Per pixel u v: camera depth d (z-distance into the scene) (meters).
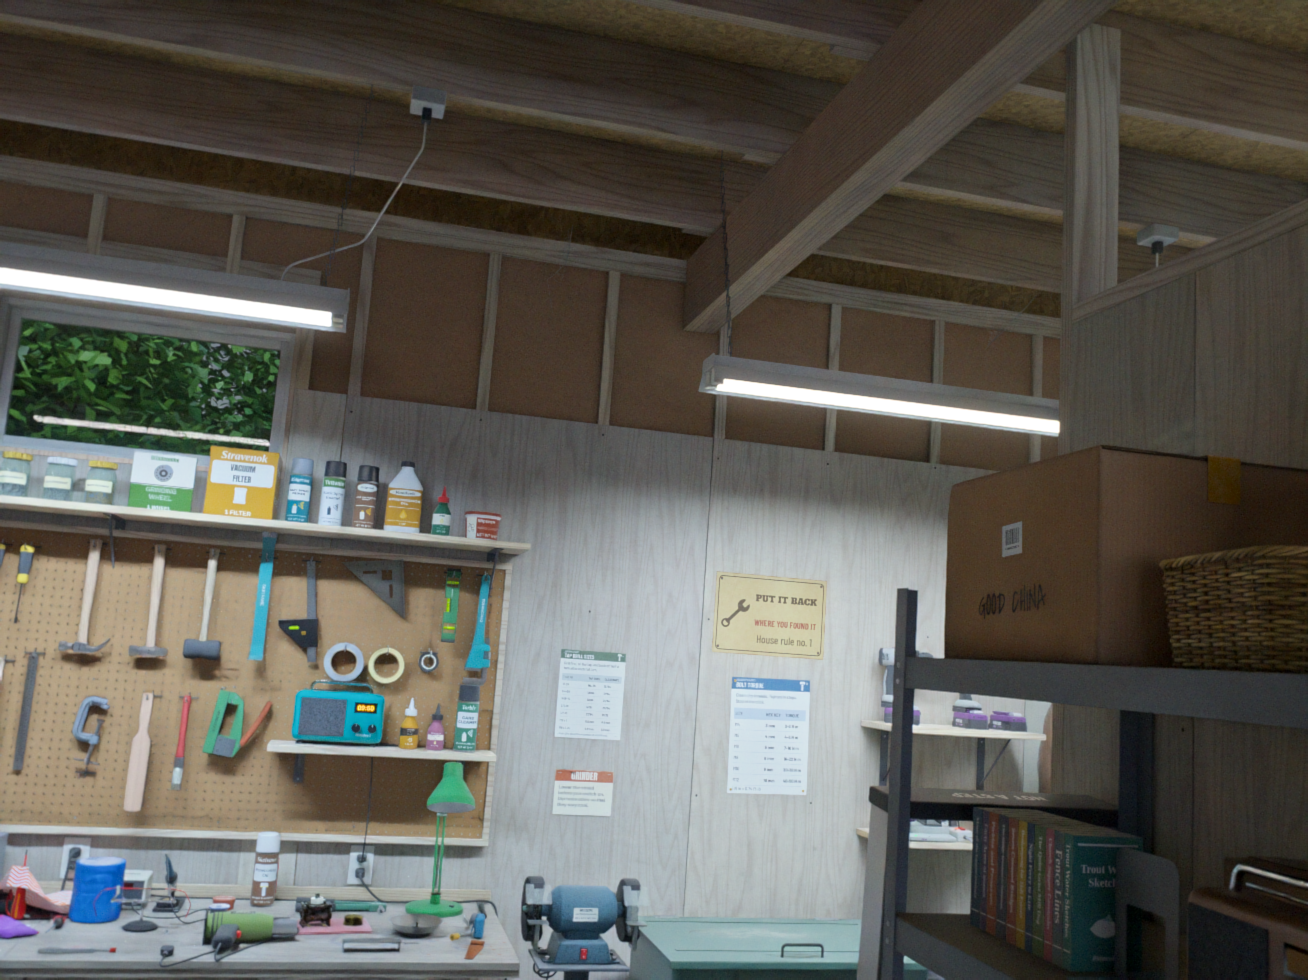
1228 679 1.180
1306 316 1.734
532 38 3.012
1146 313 2.099
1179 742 1.903
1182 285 2.012
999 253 4.034
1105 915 1.565
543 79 3.006
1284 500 1.534
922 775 4.043
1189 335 1.981
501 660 3.701
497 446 3.810
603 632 3.824
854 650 4.036
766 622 3.966
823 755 3.962
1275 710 1.117
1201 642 1.320
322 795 3.526
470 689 3.567
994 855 1.747
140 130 3.331
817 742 3.962
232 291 2.707
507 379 3.864
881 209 3.939
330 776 3.538
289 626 3.526
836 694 4.000
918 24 2.391
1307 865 1.535
